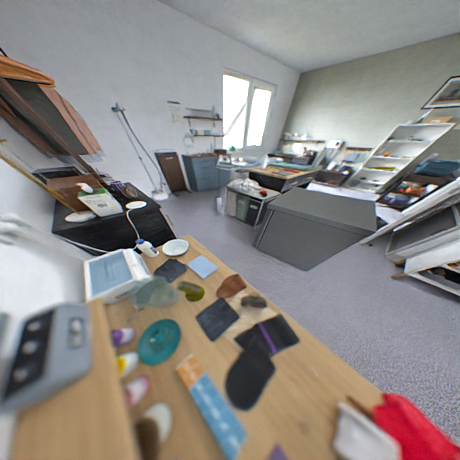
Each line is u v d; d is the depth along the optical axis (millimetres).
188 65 1787
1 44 1084
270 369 294
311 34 1768
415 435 228
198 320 377
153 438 194
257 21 1579
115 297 386
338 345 824
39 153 1156
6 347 205
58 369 166
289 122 3494
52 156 1281
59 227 504
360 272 1271
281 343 335
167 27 1492
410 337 861
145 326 367
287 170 1570
